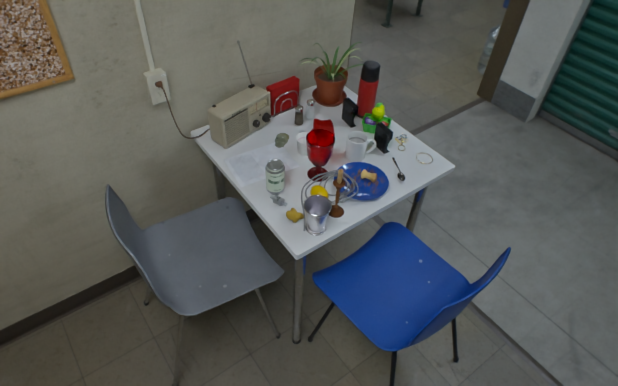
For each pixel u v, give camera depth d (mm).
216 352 1934
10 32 1253
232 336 1988
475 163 2877
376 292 1652
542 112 3231
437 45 3996
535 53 2949
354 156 1695
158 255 1721
